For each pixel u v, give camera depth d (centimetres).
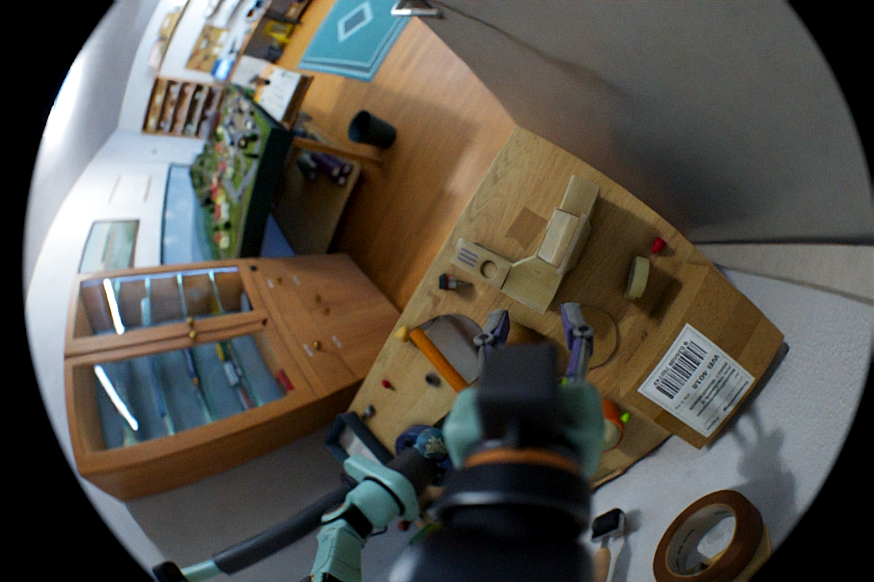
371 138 149.8
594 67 31.7
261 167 104.7
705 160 30.9
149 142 173.2
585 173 36.7
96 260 60.4
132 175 123.8
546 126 80.9
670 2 10.1
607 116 45.9
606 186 35.3
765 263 27.3
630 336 34.7
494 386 6.5
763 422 12.9
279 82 103.7
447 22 40.1
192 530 28.5
